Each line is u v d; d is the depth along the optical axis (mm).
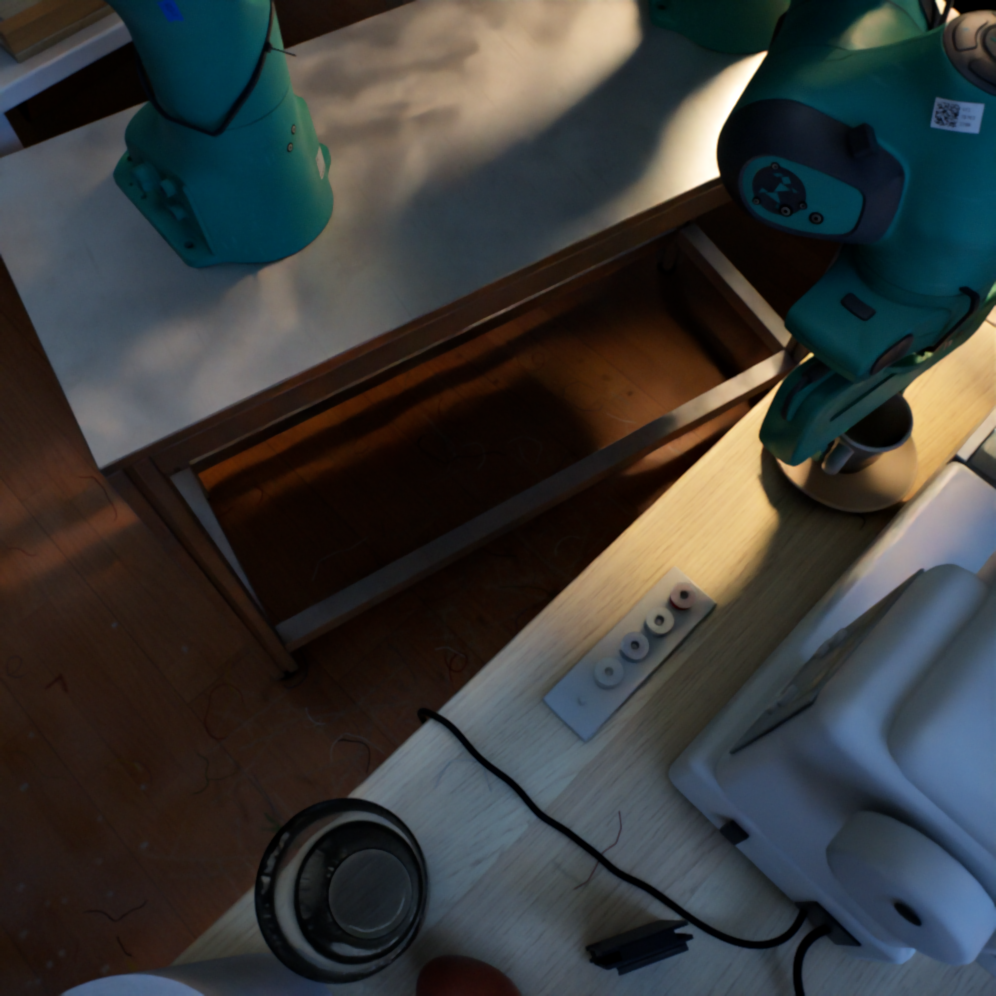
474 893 587
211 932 574
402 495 1544
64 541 1494
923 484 696
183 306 795
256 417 788
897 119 450
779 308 1734
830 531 706
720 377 1662
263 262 818
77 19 892
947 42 429
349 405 1620
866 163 464
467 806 611
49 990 1206
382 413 1614
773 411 607
